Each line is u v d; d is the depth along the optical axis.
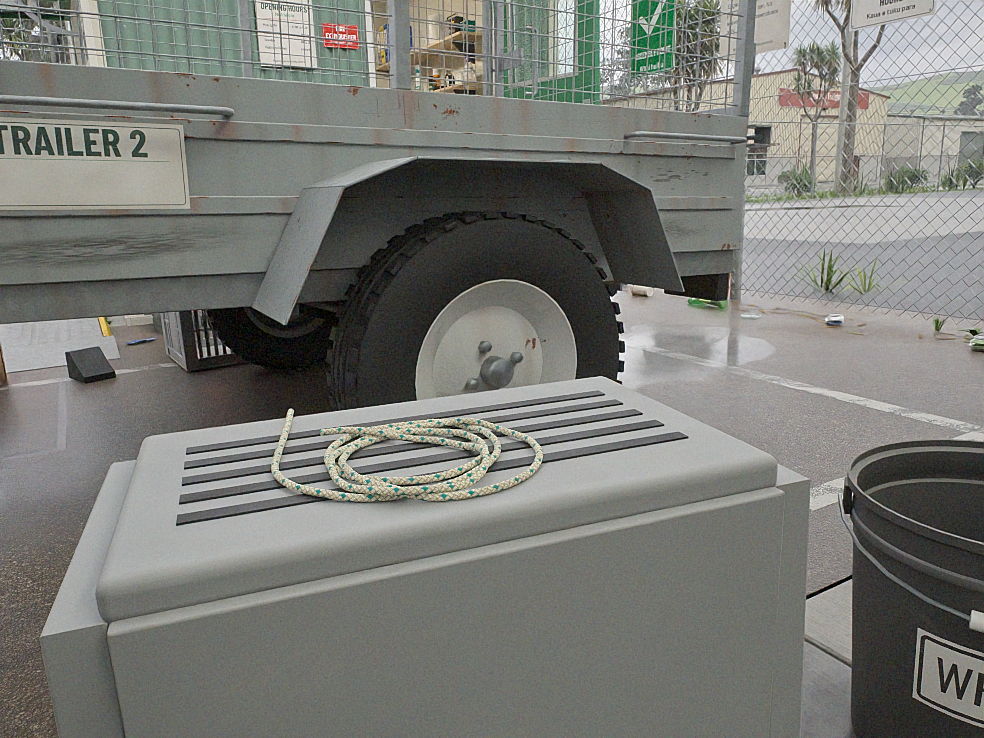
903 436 1.769
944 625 0.674
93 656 0.346
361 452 0.498
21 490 1.636
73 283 1.139
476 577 0.397
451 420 0.537
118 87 1.106
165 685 0.351
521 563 0.405
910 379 2.253
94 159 1.103
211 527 0.396
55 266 1.110
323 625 0.373
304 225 1.178
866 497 0.729
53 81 1.064
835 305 3.577
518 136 1.457
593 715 0.447
